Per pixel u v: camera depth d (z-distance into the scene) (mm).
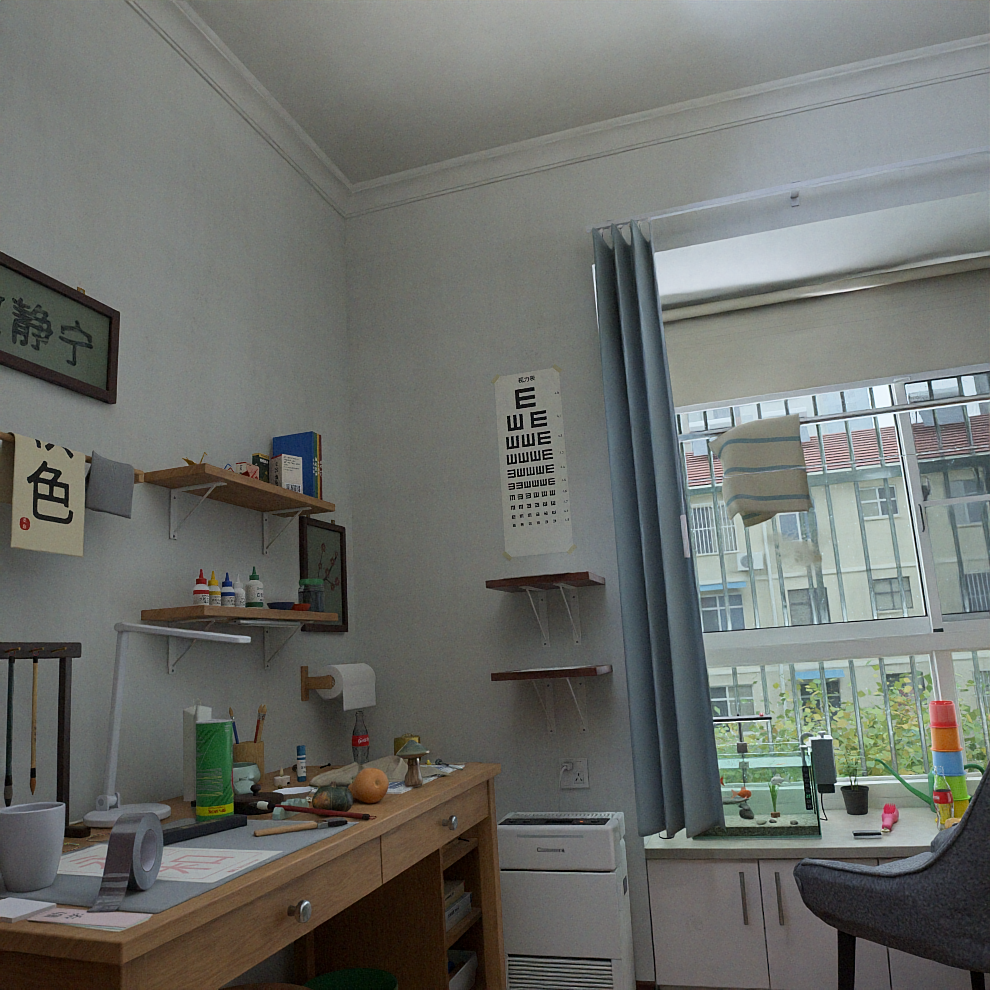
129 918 869
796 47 2309
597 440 2513
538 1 2096
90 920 865
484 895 1918
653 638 2209
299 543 2393
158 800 1711
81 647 1438
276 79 2323
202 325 2065
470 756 2471
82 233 1691
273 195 2481
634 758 2180
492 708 2475
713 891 2184
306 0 2041
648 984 2190
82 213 1696
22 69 1569
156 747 1727
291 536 2360
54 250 1611
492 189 2781
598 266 2445
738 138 2532
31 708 1435
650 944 2218
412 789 1684
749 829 2258
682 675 2192
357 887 1308
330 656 2491
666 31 2227
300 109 2462
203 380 2044
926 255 2663
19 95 1556
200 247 2092
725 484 2446
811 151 2451
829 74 2407
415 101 2464
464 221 2795
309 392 2561
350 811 1471
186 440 1953
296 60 2253
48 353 1560
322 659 2443
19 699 1413
